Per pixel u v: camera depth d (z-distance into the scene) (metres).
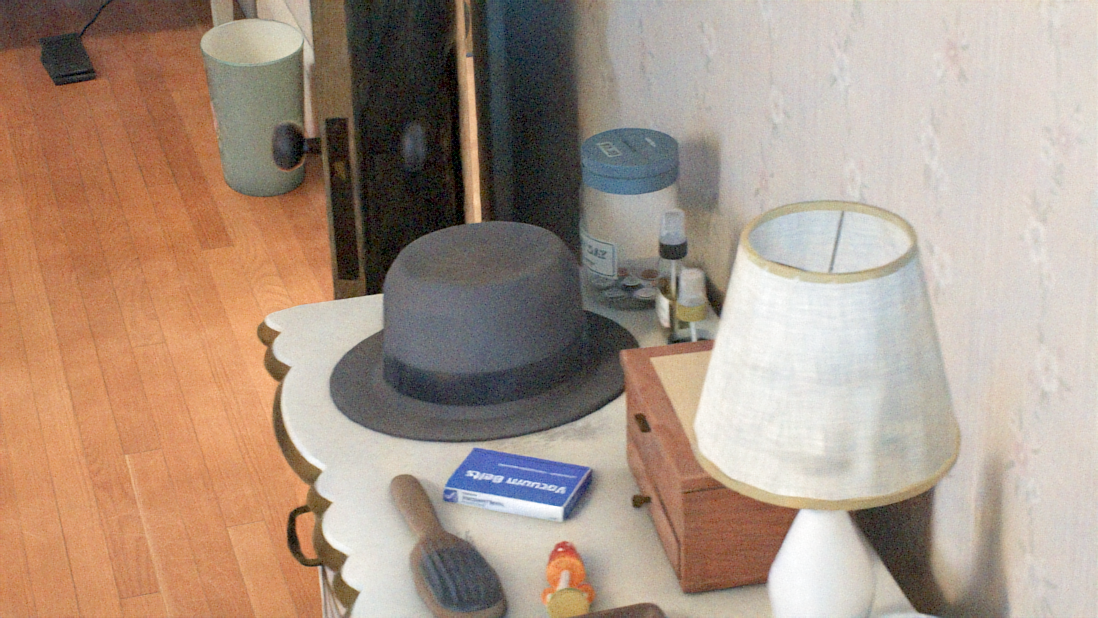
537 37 2.952
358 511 2.009
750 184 2.262
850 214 1.651
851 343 1.561
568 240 2.964
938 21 1.786
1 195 4.543
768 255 1.667
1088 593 1.694
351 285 2.452
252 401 3.789
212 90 4.437
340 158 2.386
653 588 1.891
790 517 1.861
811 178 2.101
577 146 2.851
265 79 4.365
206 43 4.501
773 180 2.198
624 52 2.597
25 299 4.142
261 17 5.138
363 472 2.066
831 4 1.989
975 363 1.821
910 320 1.576
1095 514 1.663
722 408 1.621
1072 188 1.618
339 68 2.341
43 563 3.389
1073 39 1.582
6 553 3.415
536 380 2.147
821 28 2.020
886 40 1.888
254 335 3.992
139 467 3.618
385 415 2.144
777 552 1.873
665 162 2.263
